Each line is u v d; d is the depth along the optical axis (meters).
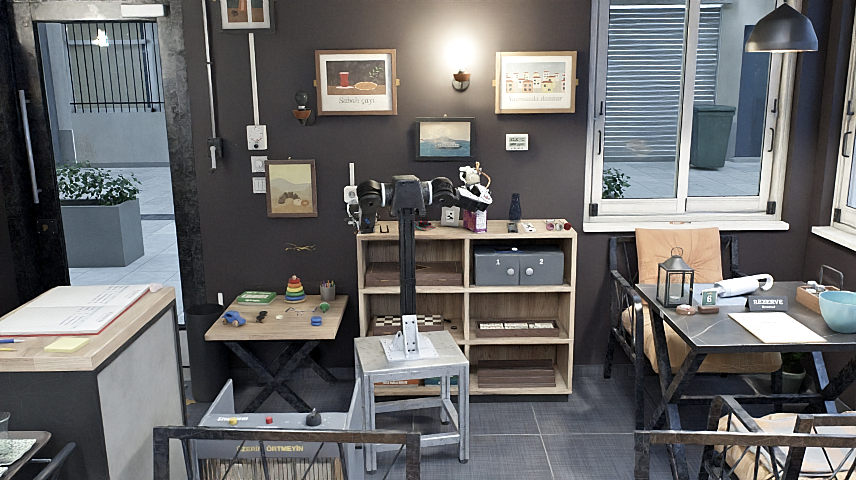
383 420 3.601
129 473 2.047
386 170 3.826
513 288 3.607
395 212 3.030
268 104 3.749
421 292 3.612
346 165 3.820
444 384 3.493
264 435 1.835
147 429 2.177
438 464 3.193
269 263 3.940
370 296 3.975
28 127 3.876
